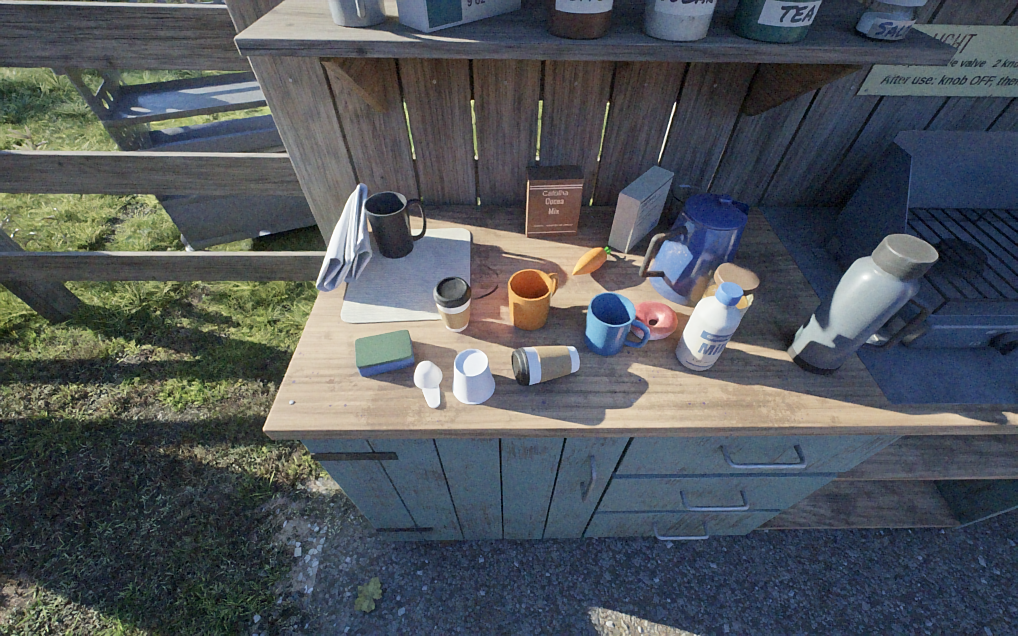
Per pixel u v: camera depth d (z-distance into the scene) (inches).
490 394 27.94
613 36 23.41
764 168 40.77
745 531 48.73
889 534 54.11
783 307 33.77
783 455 32.20
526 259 37.06
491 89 34.93
